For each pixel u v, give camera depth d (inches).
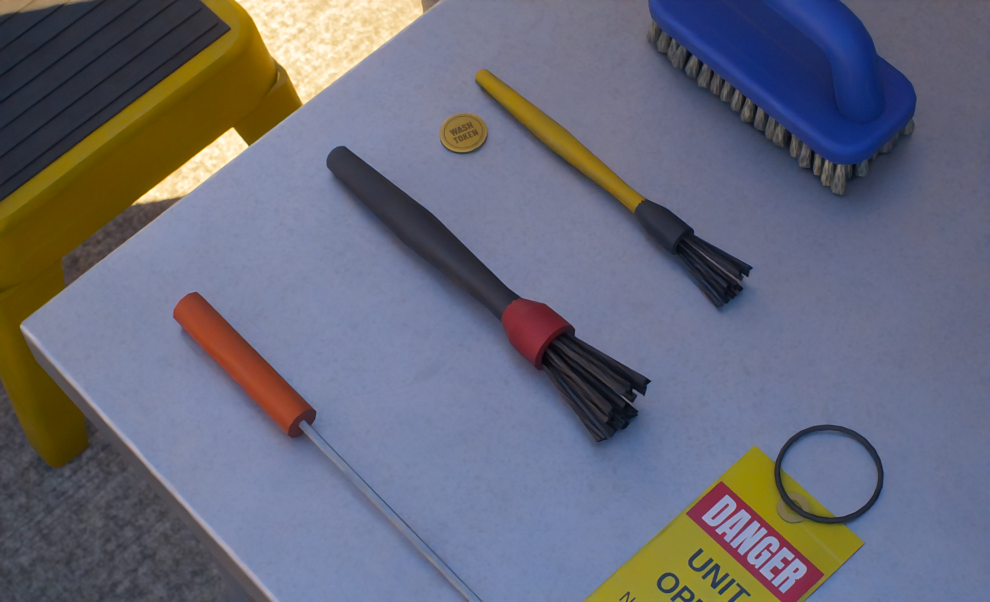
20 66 74.02
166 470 39.60
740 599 37.46
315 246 41.99
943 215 41.44
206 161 86.98
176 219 42.55
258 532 38.81
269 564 38.46
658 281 41.07
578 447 39.31
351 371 40.46
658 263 41.28
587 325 40.66
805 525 38.14
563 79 43.75
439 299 41.17
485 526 38.59
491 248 41.71
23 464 80.15
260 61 75.17
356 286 41.45
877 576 37.58
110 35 74.47
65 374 40.86
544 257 41.52
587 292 41.04
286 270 41.74
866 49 39.81
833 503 38.38
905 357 39.85
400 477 39.22
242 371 39.87
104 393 40.55
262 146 43.35
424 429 39.71
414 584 38.08
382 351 40.65
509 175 42.58
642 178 42.34
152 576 77.38
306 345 40.82
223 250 42.09
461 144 42.97
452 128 43.19
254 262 41.89
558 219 41.96
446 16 44.81
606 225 41.81
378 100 43.77
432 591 37.99
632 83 43.58
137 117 72.59
